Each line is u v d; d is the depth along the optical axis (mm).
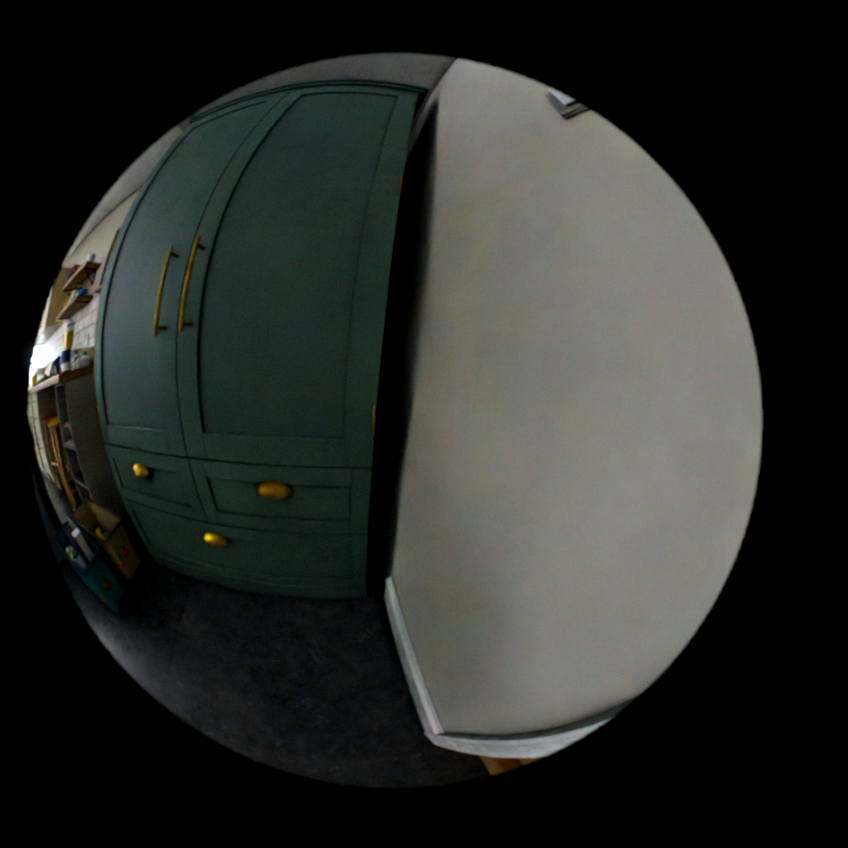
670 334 52
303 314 411
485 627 193
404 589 532
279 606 583
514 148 106
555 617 110
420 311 501
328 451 503
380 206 356
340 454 512
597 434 117
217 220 266
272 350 418
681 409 51
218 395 412
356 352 453
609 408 108
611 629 53
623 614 52
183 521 458
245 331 390
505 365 224
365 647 495
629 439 91
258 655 353
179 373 361
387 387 851
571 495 135
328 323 430
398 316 718
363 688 334
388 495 772
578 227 96
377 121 229
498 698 105
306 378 453
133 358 302
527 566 164
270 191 283
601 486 109
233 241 310
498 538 215
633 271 66
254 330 395
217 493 473
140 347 304
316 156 265
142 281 243
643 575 53
